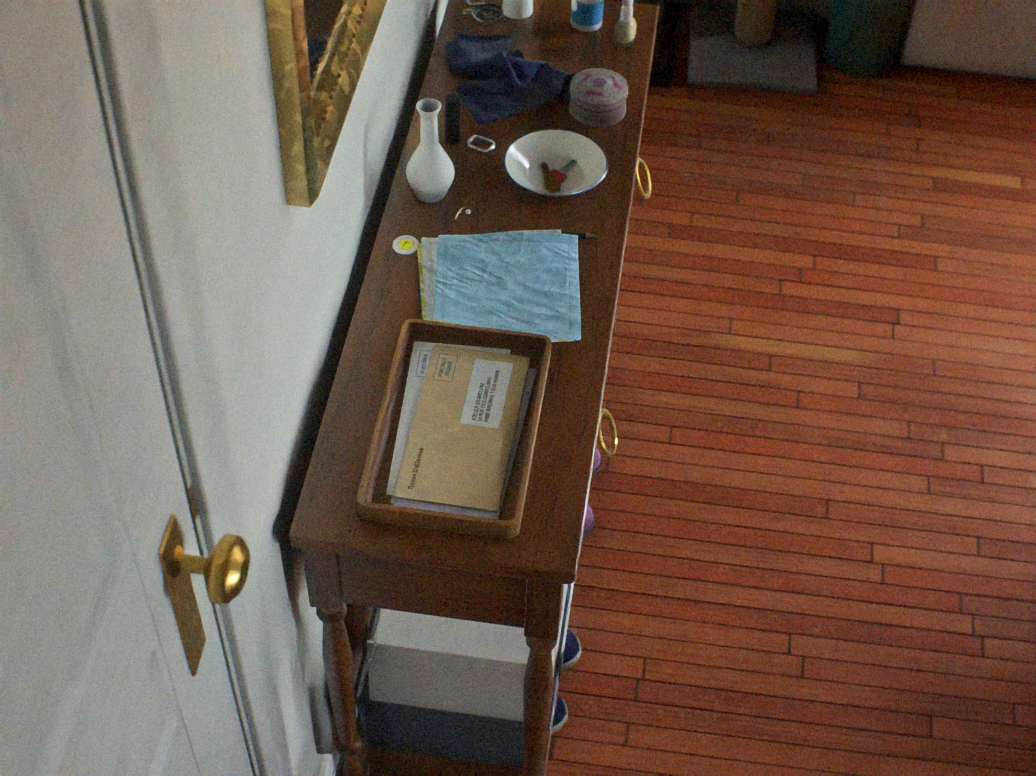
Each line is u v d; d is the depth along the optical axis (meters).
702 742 2.372
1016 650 2.487
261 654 1.587
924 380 2.859
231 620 1.472
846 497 2.681
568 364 1.793
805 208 3.151
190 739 1.410
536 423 1.697
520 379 1.760
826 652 2.479
